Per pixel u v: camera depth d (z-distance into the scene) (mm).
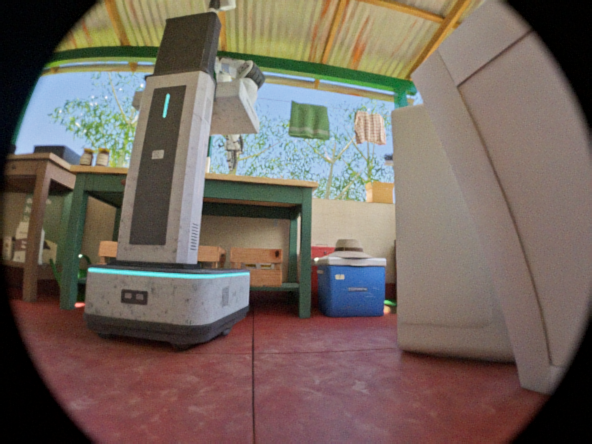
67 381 477
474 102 448
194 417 432
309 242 1496
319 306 1640
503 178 448
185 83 954
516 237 452
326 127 2333
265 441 379
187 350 806
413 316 797
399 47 2381
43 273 1367
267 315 1477
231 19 2121
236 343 917
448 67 462
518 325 494
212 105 1032
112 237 1765
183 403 478
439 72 484
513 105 386
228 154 1691
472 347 700
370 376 651
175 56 1002
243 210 1998
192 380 589
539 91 339
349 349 885
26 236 1359
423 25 2144
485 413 432
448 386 571
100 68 2414
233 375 637
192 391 533
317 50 2453
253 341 962
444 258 776
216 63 1470
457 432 385
